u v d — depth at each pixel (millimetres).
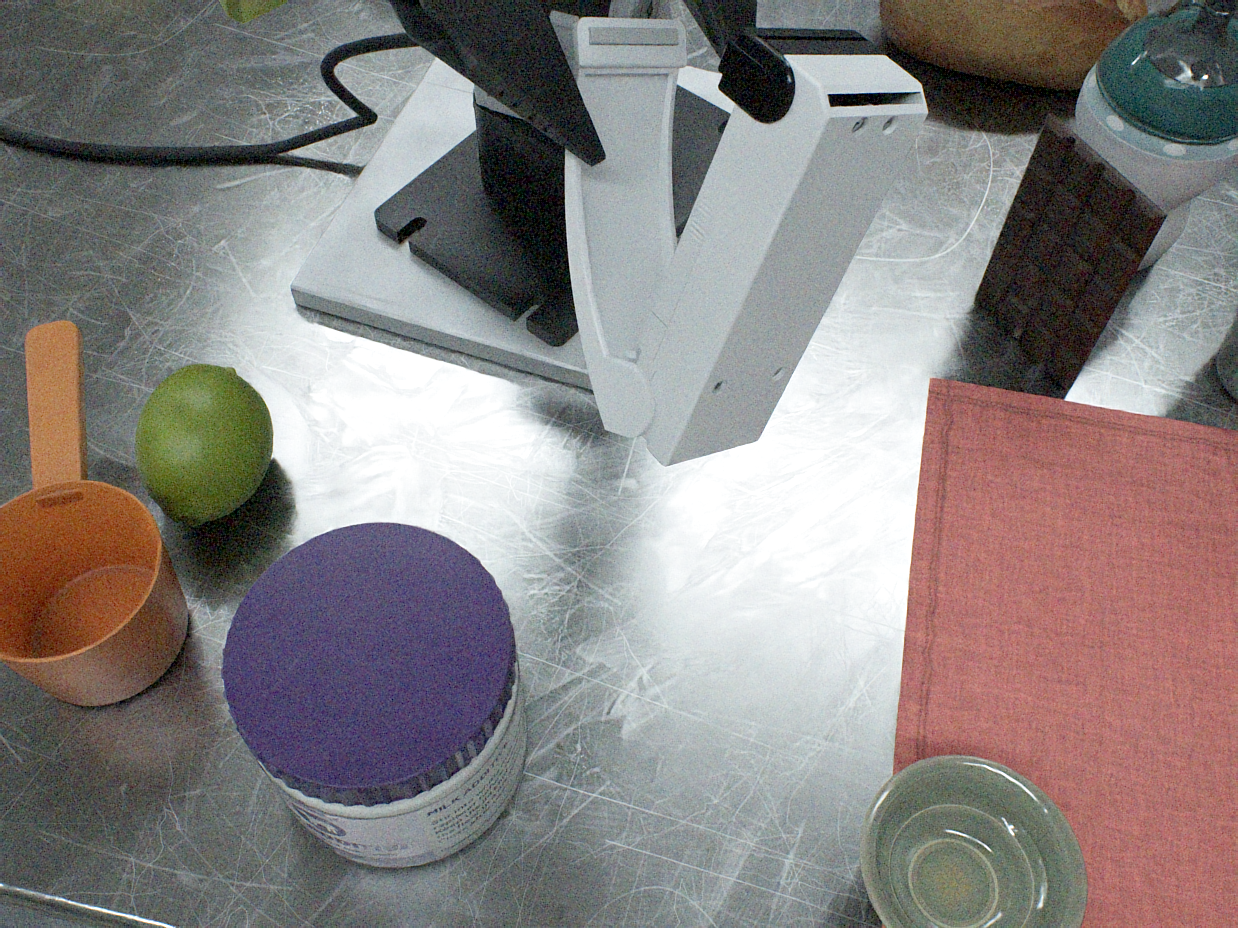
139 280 637
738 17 298
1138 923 463
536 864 476
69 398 524
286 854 478
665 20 311
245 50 735
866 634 528
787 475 572
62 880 472
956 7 674
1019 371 605
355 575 432
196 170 680
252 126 699
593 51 298
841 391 598
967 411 591
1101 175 517
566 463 576
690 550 551
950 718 507
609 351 323
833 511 562
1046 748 500
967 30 676
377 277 618
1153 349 612
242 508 562
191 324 621
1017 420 588
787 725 506
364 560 435
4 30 744
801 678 517
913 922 448
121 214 662
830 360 609
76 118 703
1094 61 679
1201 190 573
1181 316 624
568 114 290
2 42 738
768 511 562
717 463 576
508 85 283
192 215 662
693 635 528
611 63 302
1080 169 523
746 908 467
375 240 631
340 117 703
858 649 525
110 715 508
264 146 679
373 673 412
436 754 397
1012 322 609
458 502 564
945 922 451
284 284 635
